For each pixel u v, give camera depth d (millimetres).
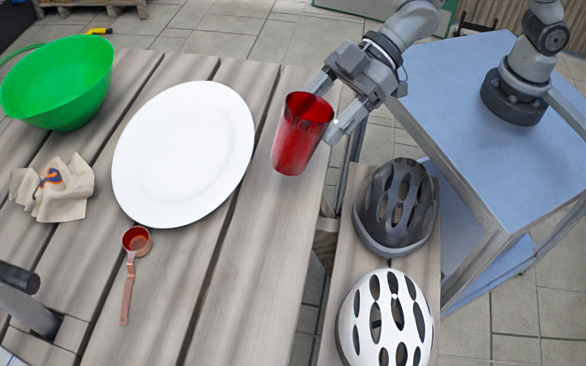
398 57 529
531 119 815
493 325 1234
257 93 813
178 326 521
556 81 955
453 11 2114
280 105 791
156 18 2384
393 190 874
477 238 1158
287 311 539
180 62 880
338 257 910
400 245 851
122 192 626
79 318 519
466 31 2371
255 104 792
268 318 532
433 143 801
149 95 809
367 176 1056
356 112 535
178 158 693
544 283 1323
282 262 584
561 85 945
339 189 1393
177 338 510
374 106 554
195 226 619
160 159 691
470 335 1216
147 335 511
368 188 910
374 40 527
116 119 766
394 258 909
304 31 2278
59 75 787
